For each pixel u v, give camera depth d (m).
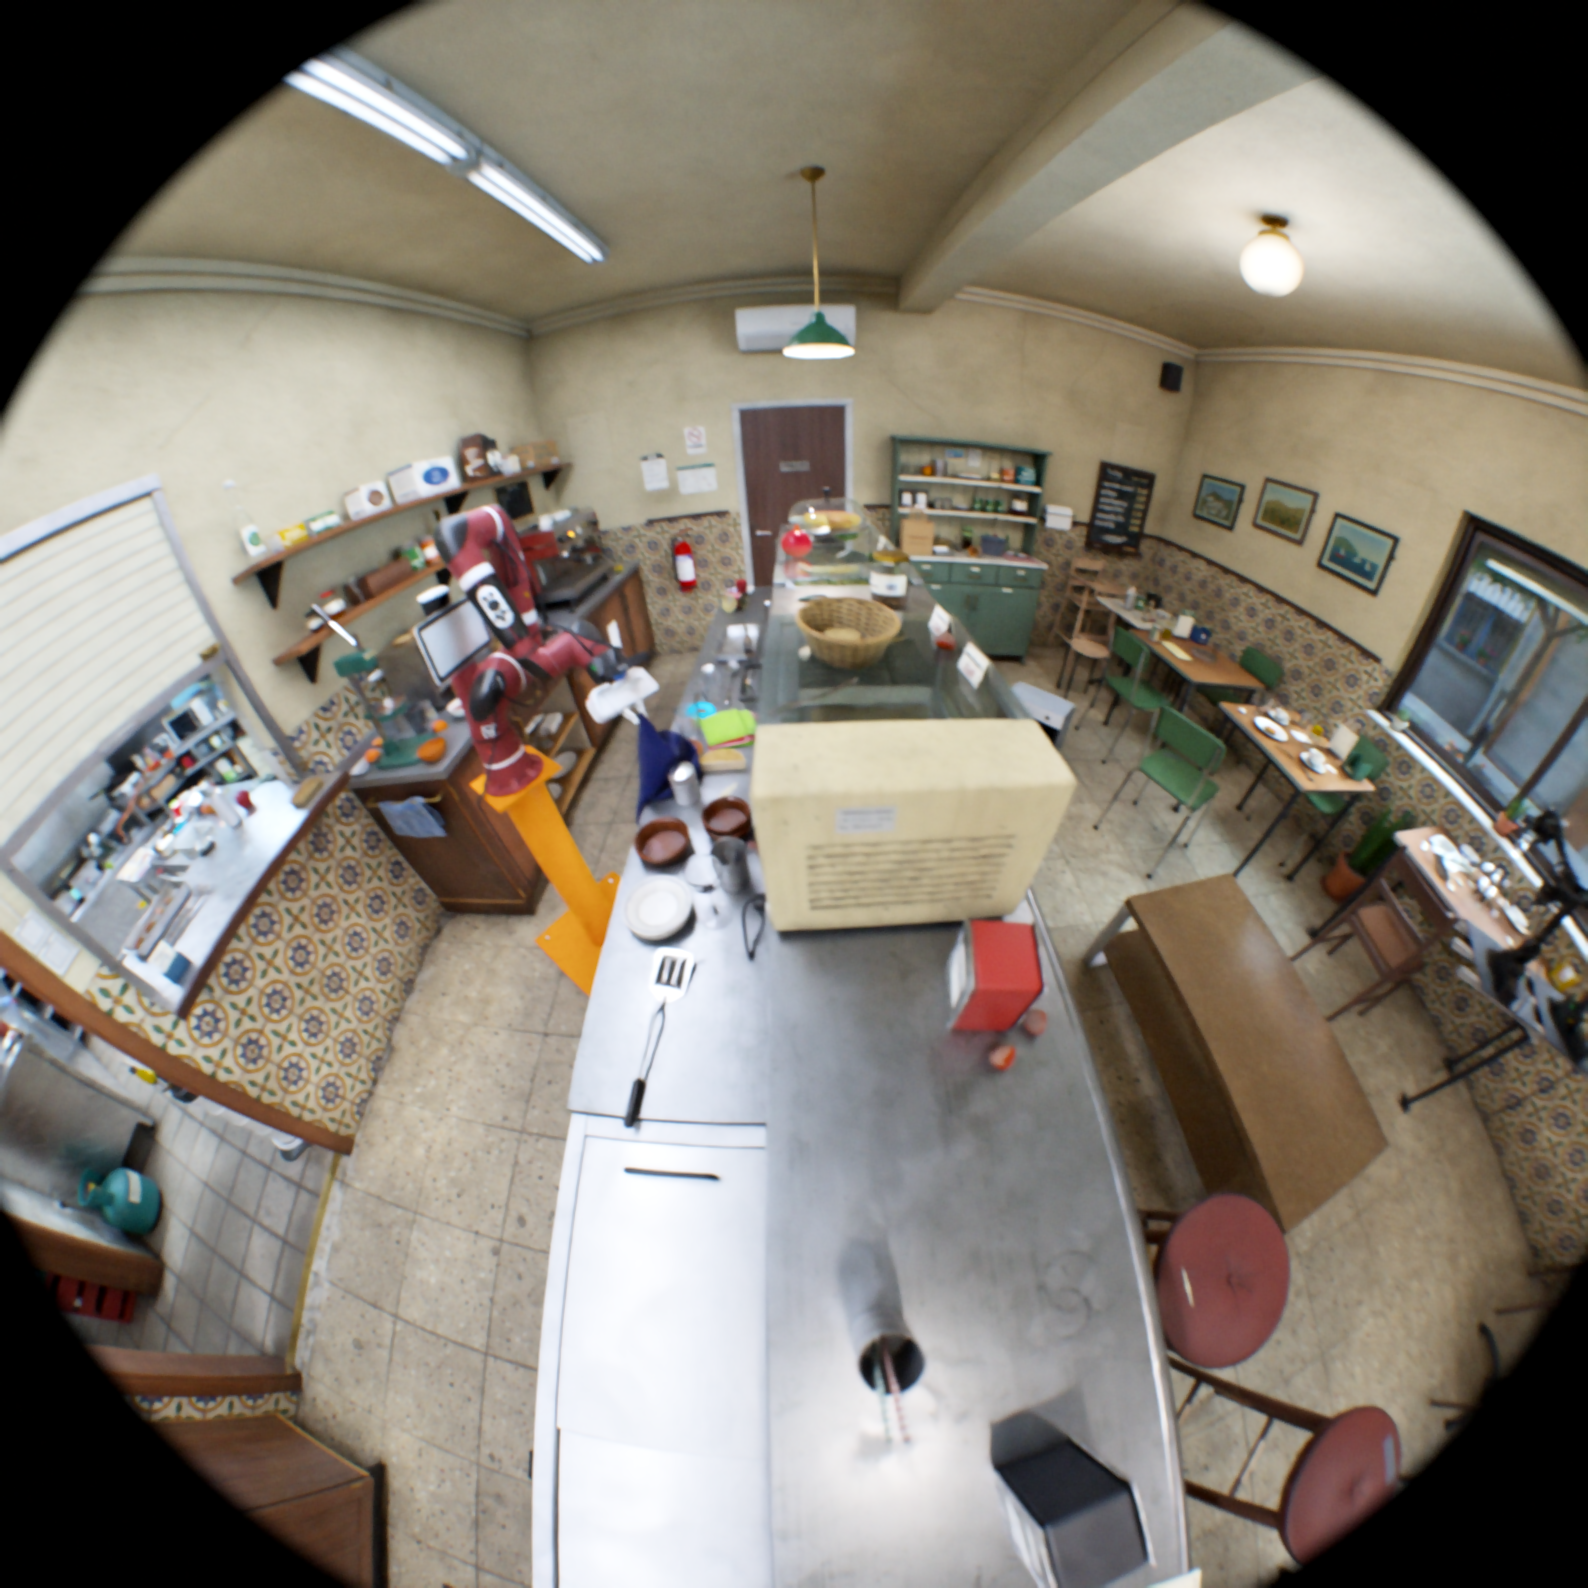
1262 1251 0.436
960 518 3.262
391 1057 1.429
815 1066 0.555
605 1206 0.551
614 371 2.394
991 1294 0.338
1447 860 1.010
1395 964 1.016
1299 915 1.742
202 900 0.775
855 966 0.660
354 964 1.378
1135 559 3.399
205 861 0.897
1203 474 2.496
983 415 2.697
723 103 0.477
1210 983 1.168
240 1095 0.733
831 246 1.559
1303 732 1.718
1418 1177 0.681
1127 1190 0.394
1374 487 1.206
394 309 1.027
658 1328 0.421
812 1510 0.171
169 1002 0.526
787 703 0.625
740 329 2.161
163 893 0.740
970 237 1.071
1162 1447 0.157
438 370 1.464
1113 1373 0.241
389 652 1.513
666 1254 0.505
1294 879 1.914
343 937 1.342
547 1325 0.400
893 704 1.001
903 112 0.520
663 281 1.853
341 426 1.046
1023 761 0.531
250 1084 0.788
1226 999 1.118
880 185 0.957
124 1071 0.900
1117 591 3.141
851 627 0.805
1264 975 1.147
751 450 2.921
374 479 1.316
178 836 1.144
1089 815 2.374
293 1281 0.660
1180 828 1.839
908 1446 0.222
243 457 0.684
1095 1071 0.513
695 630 3.929
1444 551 0.924
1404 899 1.406
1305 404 1.414
